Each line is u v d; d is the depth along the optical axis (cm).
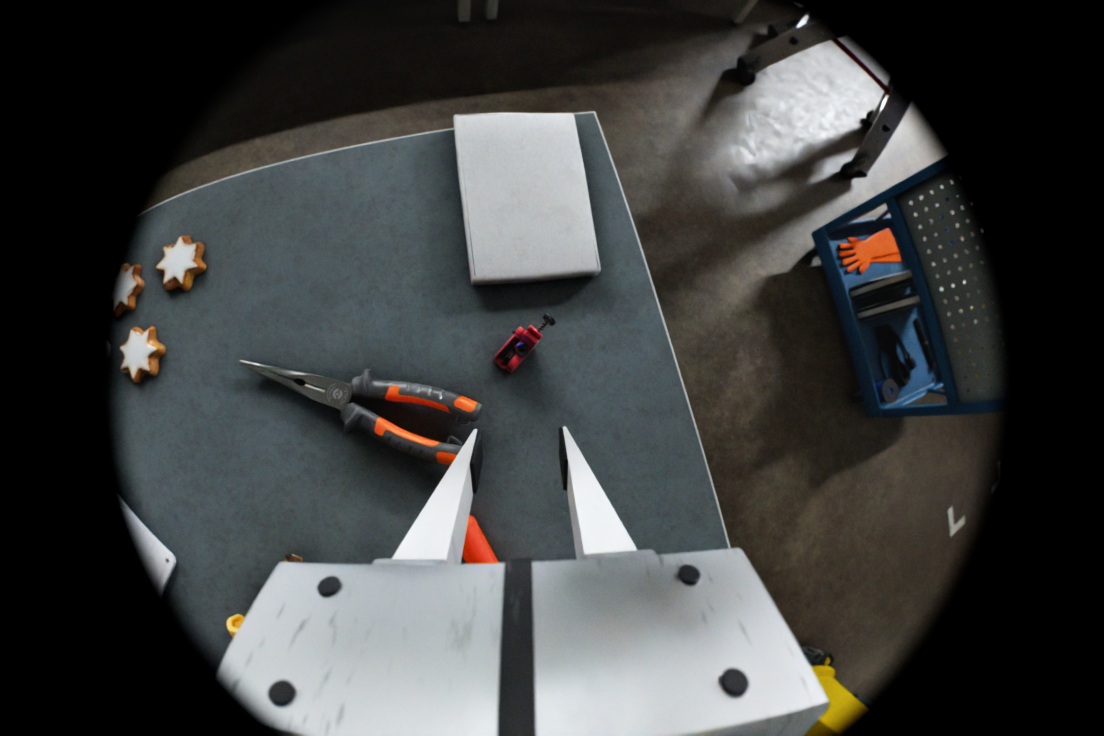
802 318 142.0
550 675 7.9
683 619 9.1
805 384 139.3
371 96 118.9
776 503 132.2
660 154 137.2
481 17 129.7
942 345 99.5
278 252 37.3
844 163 151.1
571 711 7.2
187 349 34.6
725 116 145.4
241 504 34.4
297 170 38.4
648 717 7.0
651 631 8.8
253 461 35.0
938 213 91.0
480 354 40.3
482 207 39.8
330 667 7.7
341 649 8.1
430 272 40.1
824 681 110.3
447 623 9.0
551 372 41.5
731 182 142.1
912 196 97.0
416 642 8.5
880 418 145.5
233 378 35.3
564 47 134.7
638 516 41.8
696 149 140.6
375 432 35.5
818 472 136.9
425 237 40.4
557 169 41.8
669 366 44.2
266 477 35.1
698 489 43.4
